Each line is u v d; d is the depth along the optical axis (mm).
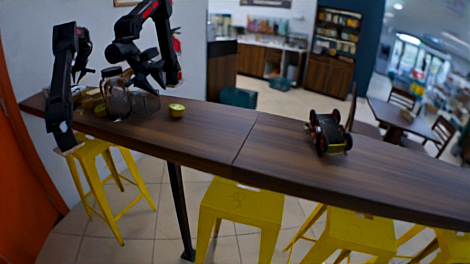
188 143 561
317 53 3784
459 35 2757
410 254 1154
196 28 2072
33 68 931
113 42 513
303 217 1583
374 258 1014
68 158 1056
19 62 817
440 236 548
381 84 6324
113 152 1817
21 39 769
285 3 3922
